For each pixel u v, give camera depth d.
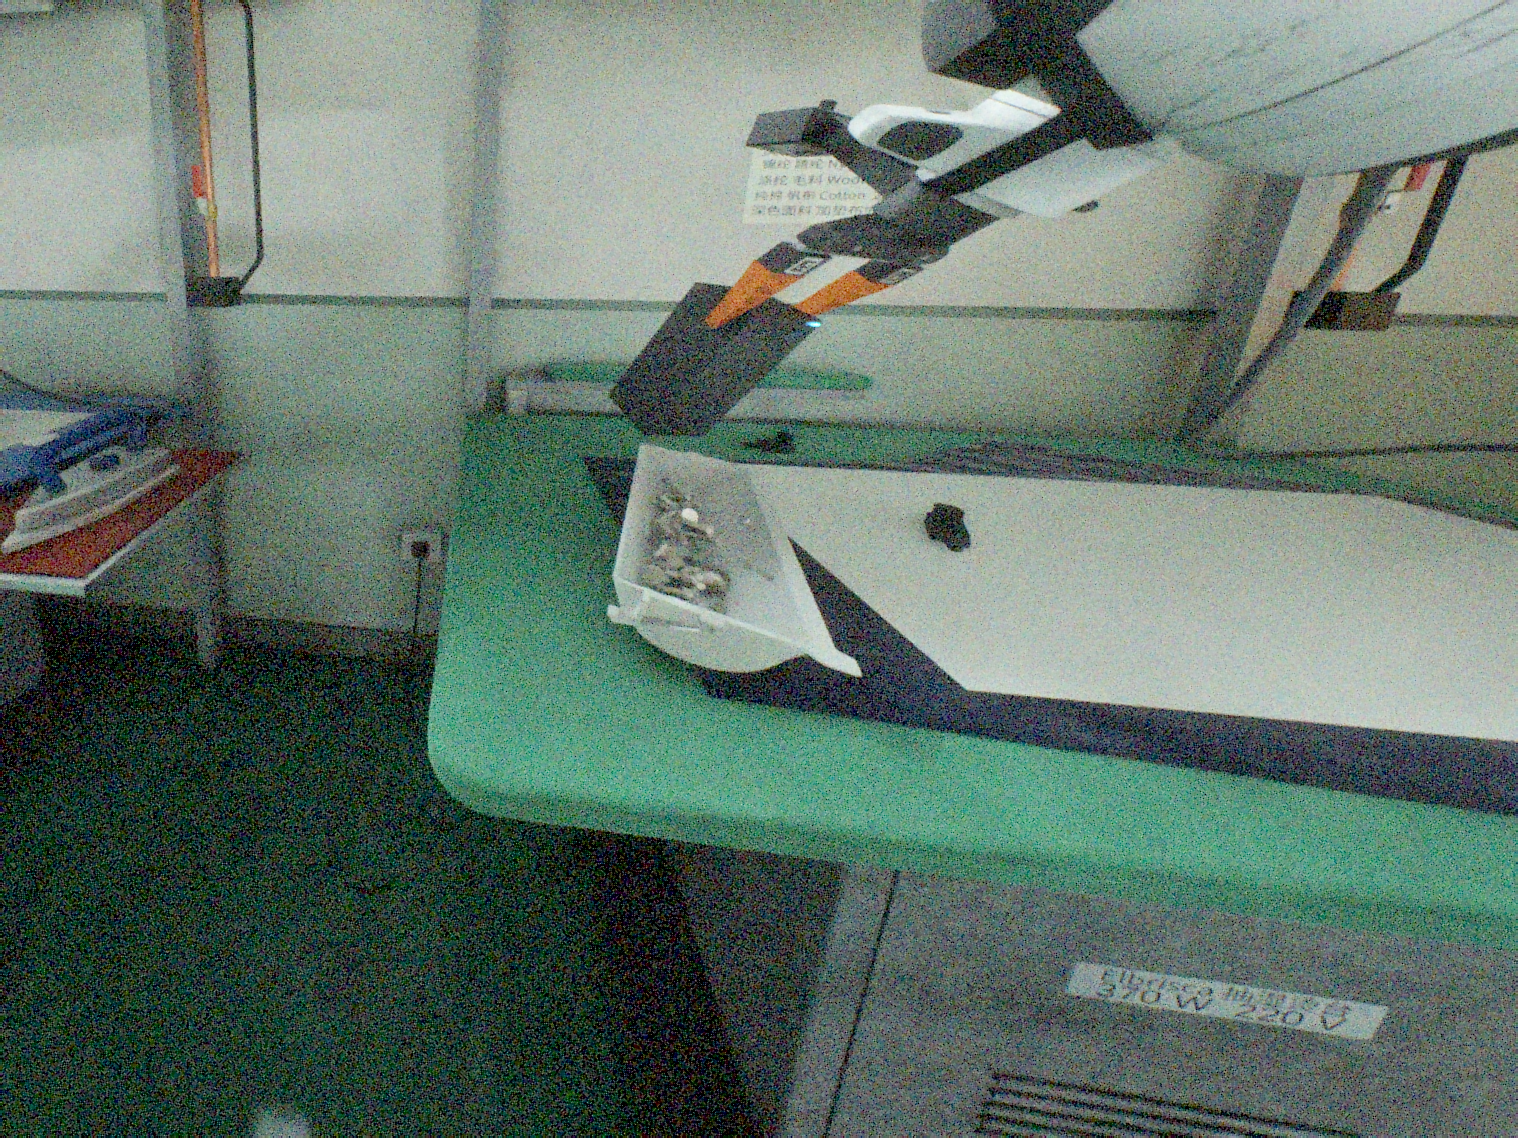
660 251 0.940
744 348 0.403
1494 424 0.843
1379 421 0.861
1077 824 0.248
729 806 0.255
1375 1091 0.402
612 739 0.290
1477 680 0.338
